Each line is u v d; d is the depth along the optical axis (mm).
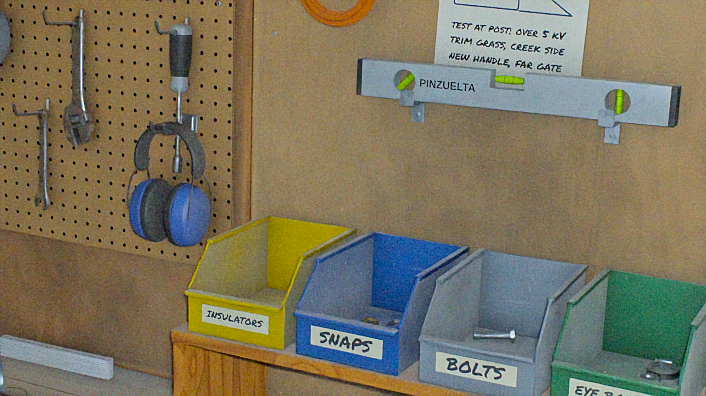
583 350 1450
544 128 1528
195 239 1720
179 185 1716
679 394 1273
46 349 1941
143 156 1747
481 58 1547
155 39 1755
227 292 1648
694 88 1430
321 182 1699
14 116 1914
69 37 1829
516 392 1365
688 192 1459
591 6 1468
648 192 1482
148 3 1748
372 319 1611
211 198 1742
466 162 1587
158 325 1892
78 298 1959
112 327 1938
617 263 1519
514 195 1565
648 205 1485
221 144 1739
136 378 1909
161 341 1896
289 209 1733
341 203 1690
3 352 1983
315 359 1481
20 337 2039
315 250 1554
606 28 1465
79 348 1981
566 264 1538
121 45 1786
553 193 1539
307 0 1602
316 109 1678
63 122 1837
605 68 1475
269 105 1713
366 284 1662
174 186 1715
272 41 1689
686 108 1439
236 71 1727
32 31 1861
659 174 1471
